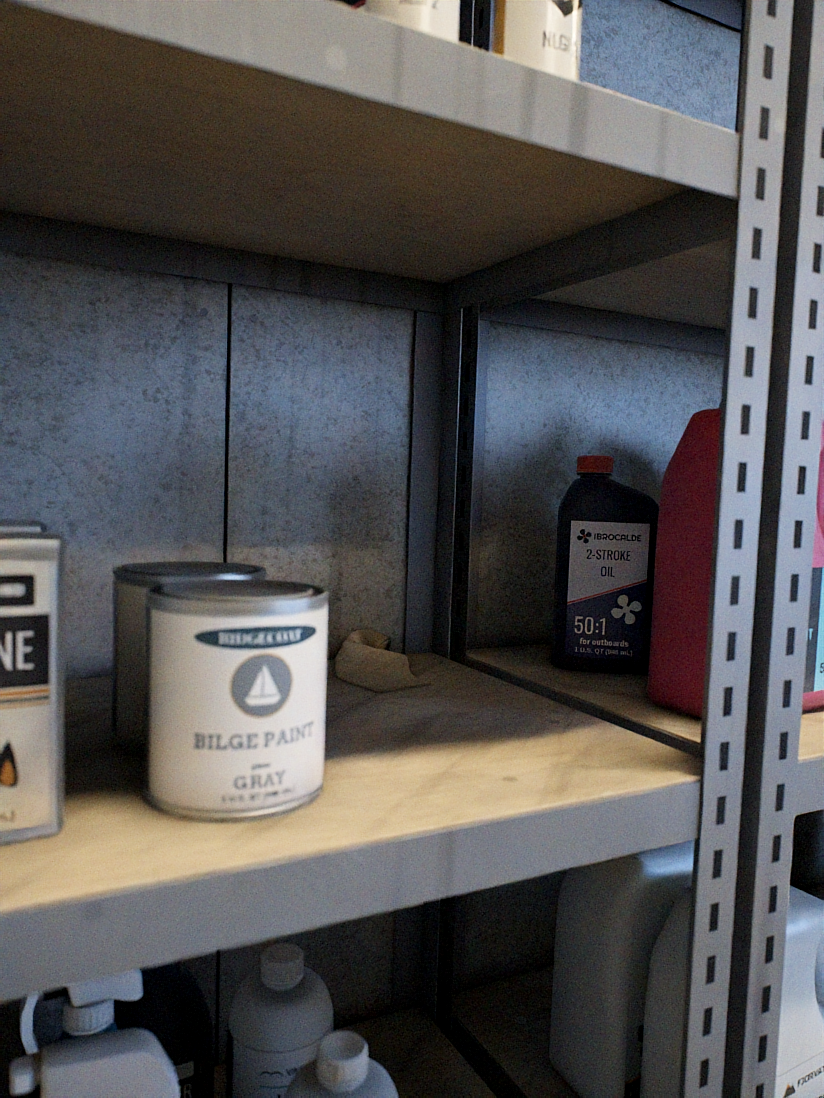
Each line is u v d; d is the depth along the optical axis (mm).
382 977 976
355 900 448
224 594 510
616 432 1074
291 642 475
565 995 862
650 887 811
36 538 435
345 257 835
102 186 653
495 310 965
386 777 547
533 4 541
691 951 622
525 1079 874
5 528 530
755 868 598
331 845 443
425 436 938
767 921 608
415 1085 859
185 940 406
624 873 818
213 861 420
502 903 1050
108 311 776
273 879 425
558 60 545
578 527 874
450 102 436
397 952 977
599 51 1013
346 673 827
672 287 912
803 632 600
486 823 485
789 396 573
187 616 461
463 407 945
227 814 467
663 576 735
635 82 1042
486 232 737
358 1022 966
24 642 426
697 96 1092
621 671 876
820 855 1345
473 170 593
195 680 462
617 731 670
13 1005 786
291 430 869
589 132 479
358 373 899
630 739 650
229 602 458
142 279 787
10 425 745
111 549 794
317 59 401
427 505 947
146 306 791
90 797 497
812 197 567
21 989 372
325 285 866
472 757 594
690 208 616
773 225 552
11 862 411
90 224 754
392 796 515
